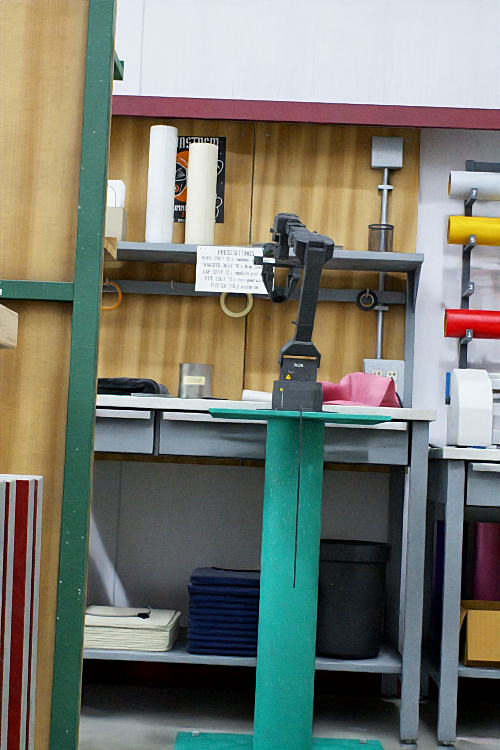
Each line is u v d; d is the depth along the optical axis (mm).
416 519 3577
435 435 4380
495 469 3565
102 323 4400
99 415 3600
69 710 2083
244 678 4341
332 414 3136
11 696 1766
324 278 4392
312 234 3334
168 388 4381
